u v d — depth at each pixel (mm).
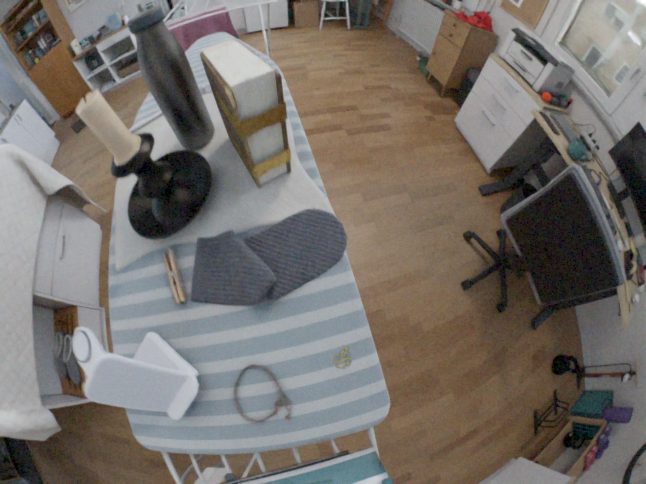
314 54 2008
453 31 1204
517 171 1224
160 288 263
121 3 1217
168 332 242
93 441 674
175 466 725
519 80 839
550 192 497
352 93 1728
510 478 482
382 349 1034
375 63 1961
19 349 343
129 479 608
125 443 731
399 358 1010
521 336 999
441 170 1436
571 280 464
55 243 760
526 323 1027
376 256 1211
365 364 233
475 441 773
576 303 819
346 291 265
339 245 283
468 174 1434
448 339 1033
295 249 280
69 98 1717
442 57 1472
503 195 1378
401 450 808
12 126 845
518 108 940
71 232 903
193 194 310
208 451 185
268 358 236
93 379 117
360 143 1505
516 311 1063
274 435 200
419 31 1876
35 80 1116
